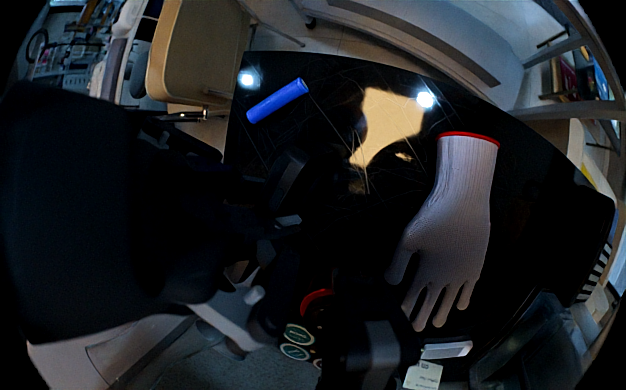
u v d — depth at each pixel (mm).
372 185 192
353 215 205
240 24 592
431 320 206
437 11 482
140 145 70
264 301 64
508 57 426
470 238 150
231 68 629
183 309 52
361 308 69
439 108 154
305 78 185
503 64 449
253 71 198
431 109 157
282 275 83
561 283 86
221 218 74
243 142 224
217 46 499
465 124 149
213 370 227
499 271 164
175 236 57
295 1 658
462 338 197
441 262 168
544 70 490
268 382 236
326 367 73
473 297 181
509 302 163
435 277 177
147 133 88
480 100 137
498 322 167
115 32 404
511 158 137
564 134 263
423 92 155
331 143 194
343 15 689
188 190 79
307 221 223
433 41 571
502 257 160
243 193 141
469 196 138
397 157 178
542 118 346
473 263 158
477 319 184
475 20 430
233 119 221
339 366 72
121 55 466
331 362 75
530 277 146
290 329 235
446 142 138
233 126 223
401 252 185
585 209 75
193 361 227
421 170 174
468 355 187
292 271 91
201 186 89
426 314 193
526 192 136
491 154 123
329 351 80
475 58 495
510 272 158
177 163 72
